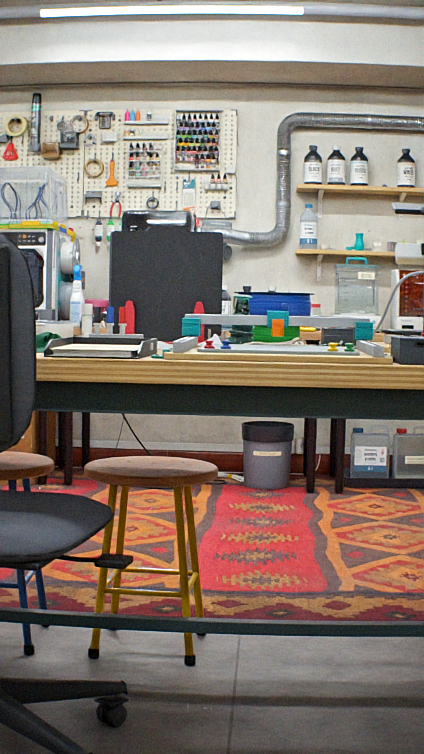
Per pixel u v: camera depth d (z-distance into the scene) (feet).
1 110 16.692
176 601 9.234
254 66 15.195
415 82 15.758
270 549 11.358
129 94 16.528
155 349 6.442
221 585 9.856
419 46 14.597
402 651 7.889
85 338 6.560
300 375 5.675
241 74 15.773
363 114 16.035
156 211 16.555
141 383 5.920
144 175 16.426
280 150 16.122
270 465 15.172
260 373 5.689
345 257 16.464
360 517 13.170
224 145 16.407
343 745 6.068
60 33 14.961
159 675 7.346
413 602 9.221
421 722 6.402
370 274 15.063
